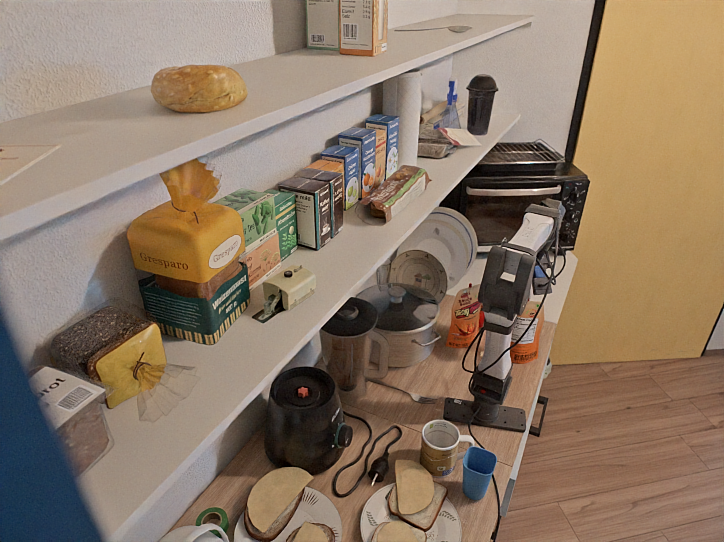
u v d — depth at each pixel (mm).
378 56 947
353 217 1173
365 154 1204
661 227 2276
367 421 1264
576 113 2000
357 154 1185
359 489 1099
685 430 2287
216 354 764
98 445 596
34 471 77
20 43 556
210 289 755
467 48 1856
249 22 877
